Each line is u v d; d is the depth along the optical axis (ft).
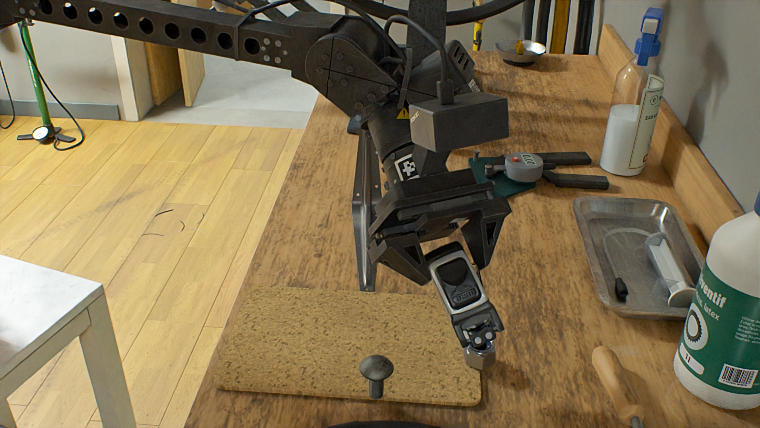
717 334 2.083
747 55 2.842
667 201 3.299
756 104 2.741
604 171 3.548
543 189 3.376
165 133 10.427
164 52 11.183
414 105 1.824
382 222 2.057
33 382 6.074
